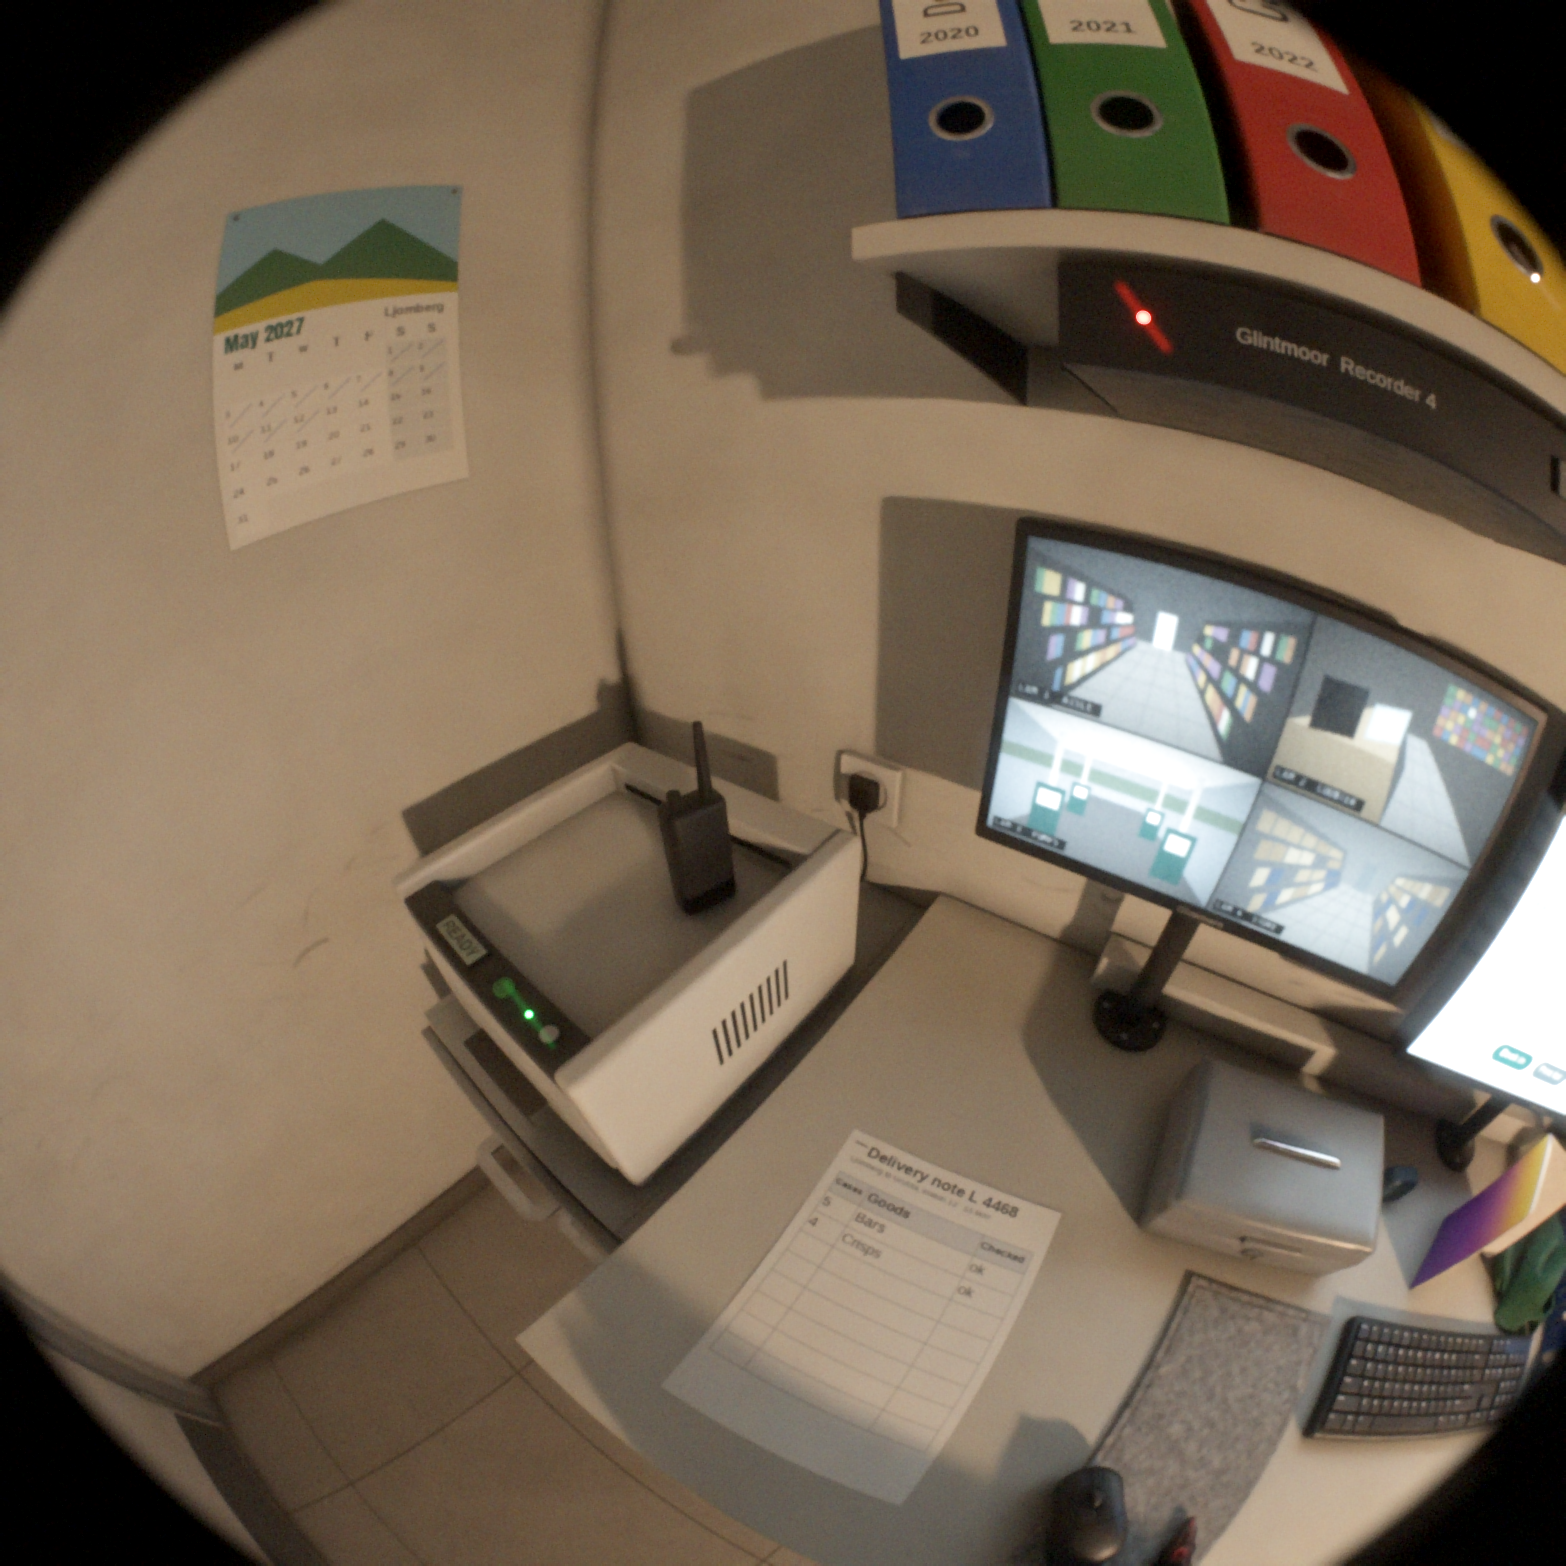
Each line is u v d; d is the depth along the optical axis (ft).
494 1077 1.640
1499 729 0.591
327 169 0.647
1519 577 0.581
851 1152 1.532
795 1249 1.279
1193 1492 0.403
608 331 2.037
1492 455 0.253
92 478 0.635
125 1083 1.121
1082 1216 1.272
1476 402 0.231
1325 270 0.287
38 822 0.771
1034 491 1.490
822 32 0.692
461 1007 2.092
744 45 0.818
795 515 2.034
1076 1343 0.948
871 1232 1.315
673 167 1.371
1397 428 0.359
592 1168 1.578
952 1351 0.994
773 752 2.728
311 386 1.252
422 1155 2.786
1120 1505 0.429
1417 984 1.204
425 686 2.221
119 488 0.766
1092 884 2.001
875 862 2.659
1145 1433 0.642
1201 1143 1.164
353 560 1.742
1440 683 0.680
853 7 0.550
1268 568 1.162
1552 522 0.208
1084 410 1.268
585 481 2.480
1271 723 1.005
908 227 0.602
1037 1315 1.045
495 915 1.766
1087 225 0.462
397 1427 1.470
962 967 2.123
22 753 0.666
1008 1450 0.716
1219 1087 1.295
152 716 1.199
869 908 2.593
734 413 1.941
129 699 1.092
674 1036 1.378
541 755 2.878
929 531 1.763
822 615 2.191
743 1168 1.494
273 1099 1.884
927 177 0.520
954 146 0.460
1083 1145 1.468
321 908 2.044
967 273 0.702
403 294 1.325
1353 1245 0.737
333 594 1.724
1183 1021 1.779
